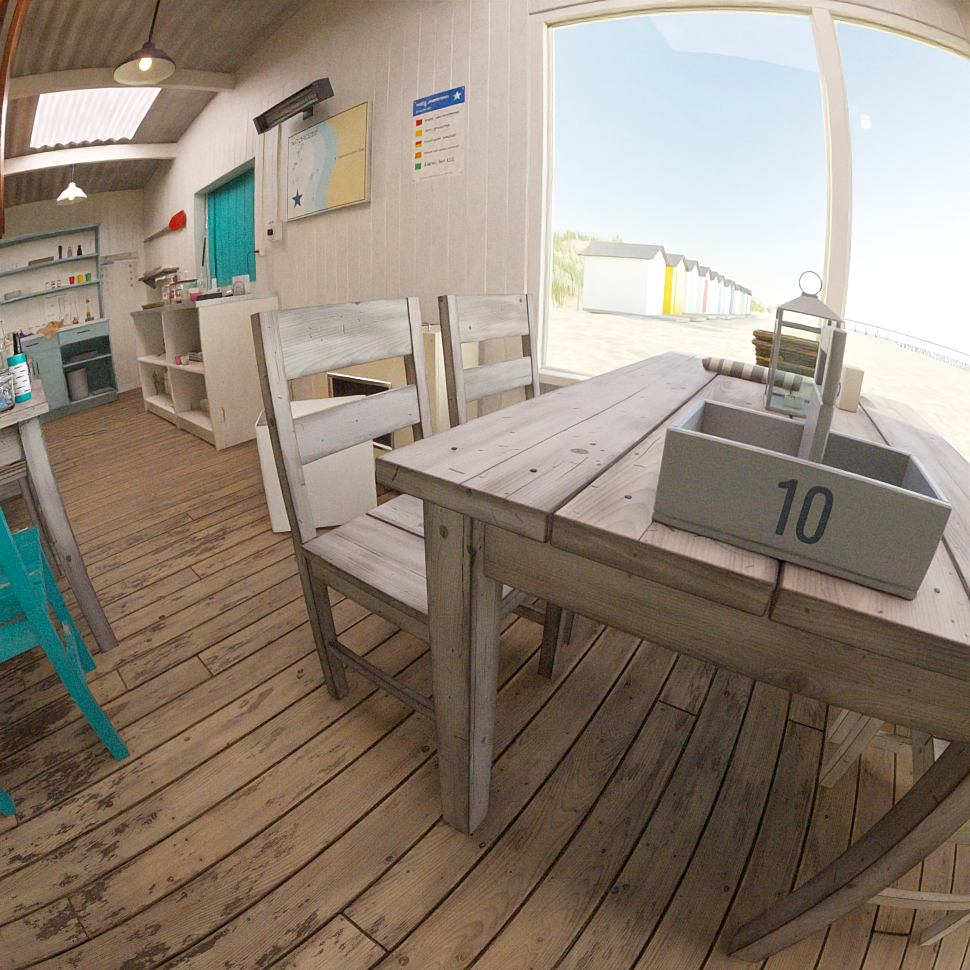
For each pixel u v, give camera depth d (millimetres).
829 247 1032
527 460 462
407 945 534
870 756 775
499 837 755
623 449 498
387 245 2035
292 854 677
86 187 3188
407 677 1153
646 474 434
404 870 675
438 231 1843
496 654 593
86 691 703
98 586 1365
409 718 1028
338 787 837
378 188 1950
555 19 1193
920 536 222
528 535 381
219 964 427
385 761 911
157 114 2493
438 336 1670
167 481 2232
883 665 270
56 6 732
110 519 1820
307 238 2362
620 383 820
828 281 1071
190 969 397
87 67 1464
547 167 1509
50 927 328
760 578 276
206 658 1141
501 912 601
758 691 1050
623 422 592
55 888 421
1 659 549
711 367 1001
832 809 680
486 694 605
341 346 891
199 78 2135
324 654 1001
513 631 1326
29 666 950
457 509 420
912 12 408
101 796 675
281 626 1300
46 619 623
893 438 610
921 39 475
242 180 2834
